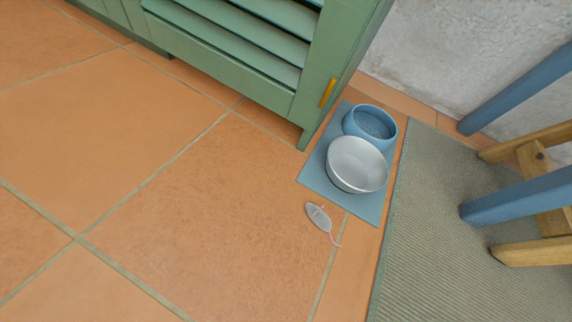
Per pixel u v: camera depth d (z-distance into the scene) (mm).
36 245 253
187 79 474
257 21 269
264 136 431
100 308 235
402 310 301
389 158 473
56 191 290
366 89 624
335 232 349
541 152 416
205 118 422
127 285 251
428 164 491
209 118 425
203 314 252
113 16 384
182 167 352
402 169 462
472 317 317
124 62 459
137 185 319
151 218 298
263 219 333
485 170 528
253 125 441
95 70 428
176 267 272
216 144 393
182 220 305
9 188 280
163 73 468
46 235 260
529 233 441
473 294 338
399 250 352
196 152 374
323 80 267
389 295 308
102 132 355
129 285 251
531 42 459
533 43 458
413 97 658
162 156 355
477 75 543
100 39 483
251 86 337
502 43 481
